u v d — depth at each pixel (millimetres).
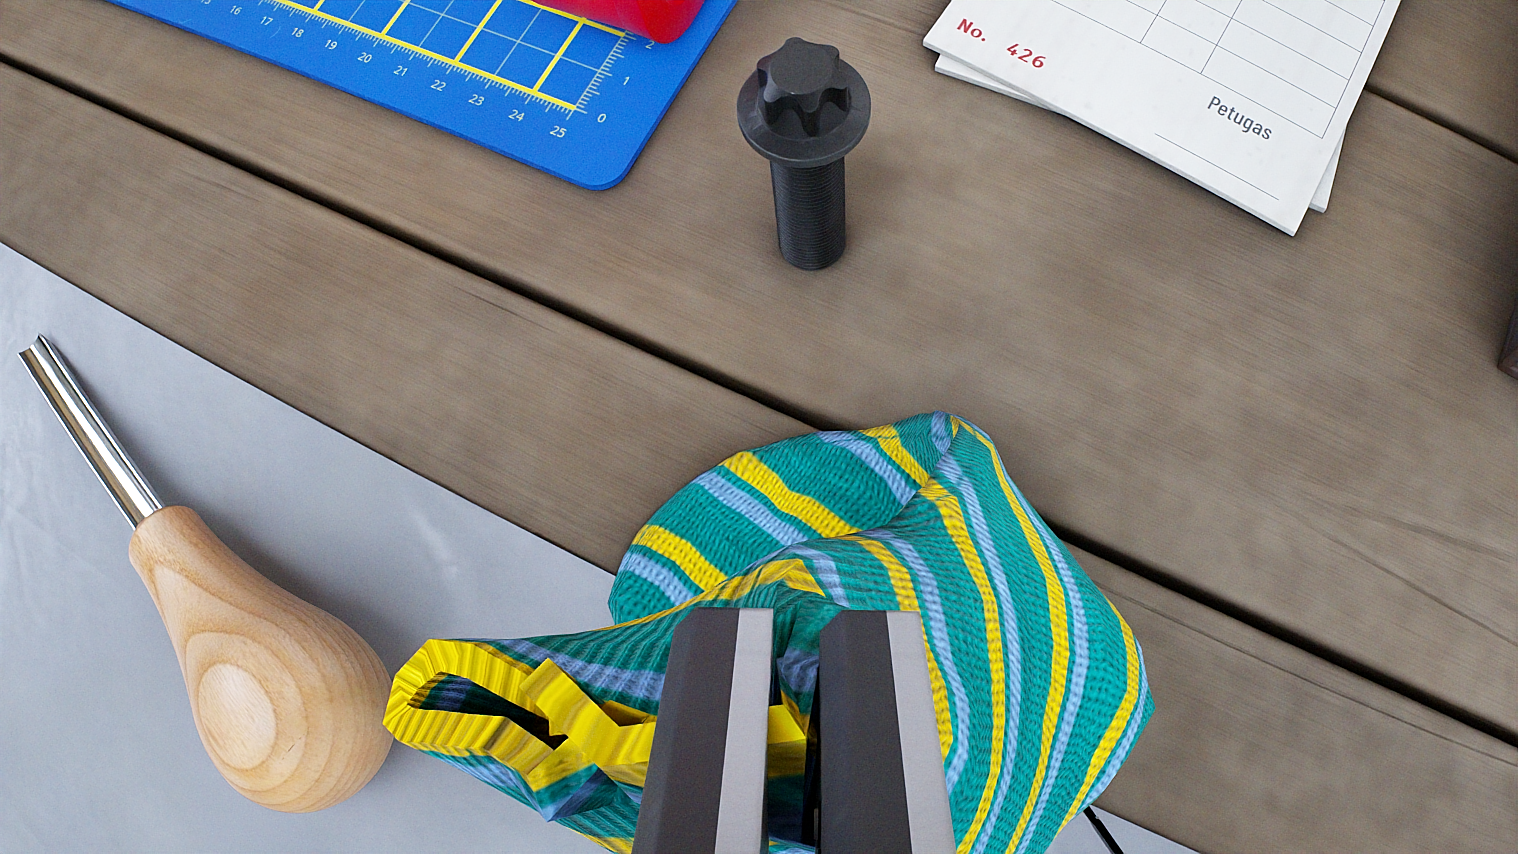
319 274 313
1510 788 248
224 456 296
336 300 310
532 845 260
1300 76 310
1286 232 296
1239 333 291
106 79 344
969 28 320
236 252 318
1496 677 258
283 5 343
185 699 275
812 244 291
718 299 303
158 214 324
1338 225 299
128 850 263
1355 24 315
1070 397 288
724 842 85
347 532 287
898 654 109
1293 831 250
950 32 320
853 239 306
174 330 311
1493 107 309
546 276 308
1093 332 294
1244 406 285
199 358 306
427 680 141
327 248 316
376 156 325
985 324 296
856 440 272
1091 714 201
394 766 267
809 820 114
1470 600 264
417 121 328
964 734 154
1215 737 259
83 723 274
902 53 324
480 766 129
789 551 148
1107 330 294
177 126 335
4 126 342
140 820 266
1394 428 280
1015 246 303
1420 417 280
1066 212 305
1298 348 289
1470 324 288
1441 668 260
